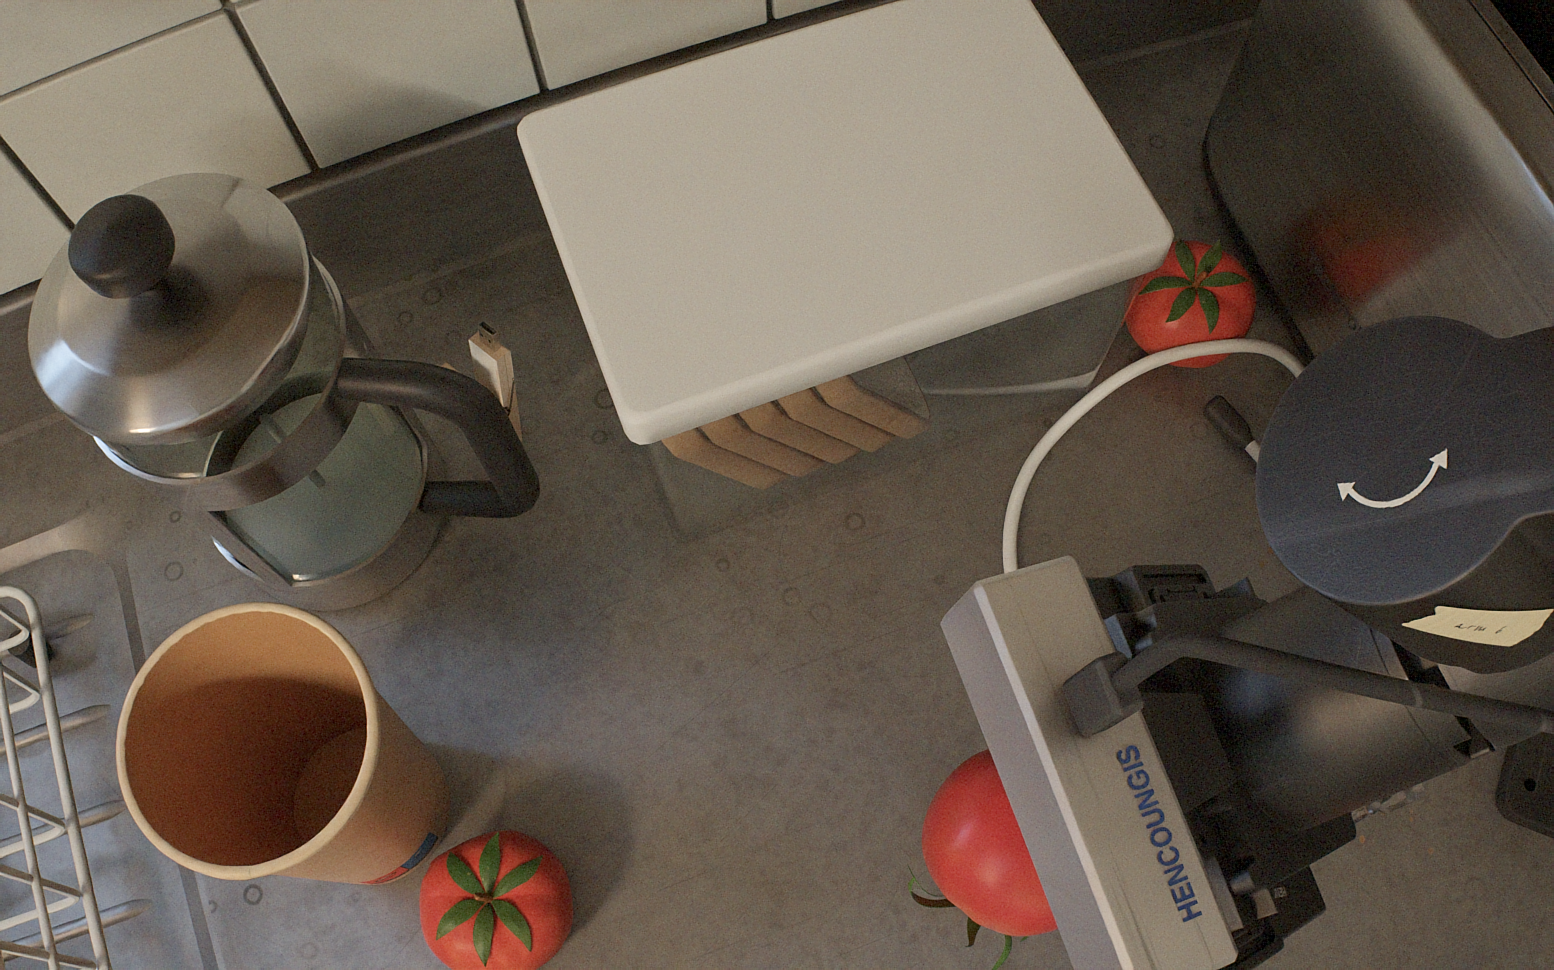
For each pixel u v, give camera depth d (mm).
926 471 577
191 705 436
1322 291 552
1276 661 224
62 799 506
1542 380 215
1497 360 222
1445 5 435
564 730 537
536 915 470
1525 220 418
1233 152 586
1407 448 231
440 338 604
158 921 513
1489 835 516
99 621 561
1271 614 320
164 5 425
